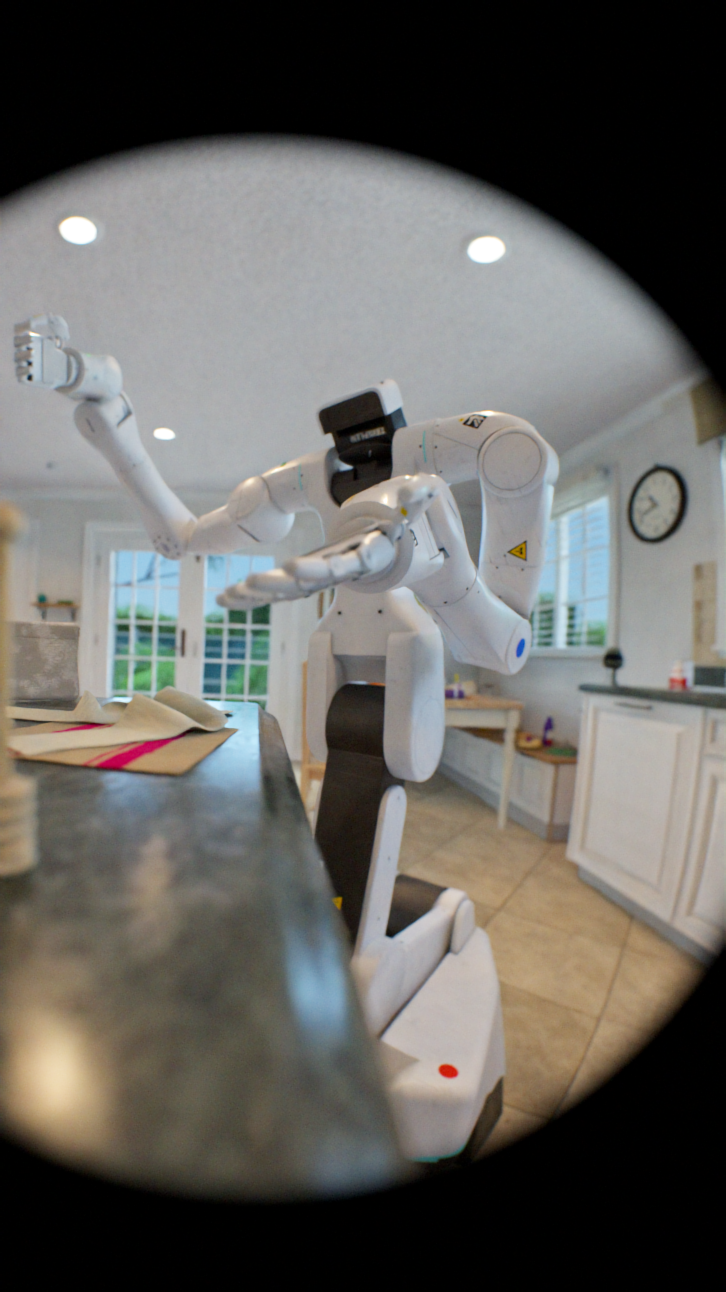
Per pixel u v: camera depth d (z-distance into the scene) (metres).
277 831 0.198
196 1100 0.063
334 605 0.794
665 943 1.412
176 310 1.833
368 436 0.740
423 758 0.747
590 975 1.301
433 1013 0.730
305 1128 0.064
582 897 1.813
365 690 0.800
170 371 2.302
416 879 1.056
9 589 0.135
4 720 0.135
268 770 0.297
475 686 4.291
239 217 1.346
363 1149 0.064
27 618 4.226
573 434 2.657
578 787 1.977
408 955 0.762
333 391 2.446
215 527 0.963
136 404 2.646
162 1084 0.066
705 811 1.300
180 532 1.043
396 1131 0.072
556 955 1.426
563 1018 1.124
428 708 0.751
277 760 0.348
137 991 0.087
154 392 2.511
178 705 0.394
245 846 0.163
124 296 1.740
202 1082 0.067
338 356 2.127
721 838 1.220
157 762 0.272
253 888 0.133
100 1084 0.064
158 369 2.284
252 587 0.242
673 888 1.392
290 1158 0.055
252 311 1.834
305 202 1.272
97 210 1.289
